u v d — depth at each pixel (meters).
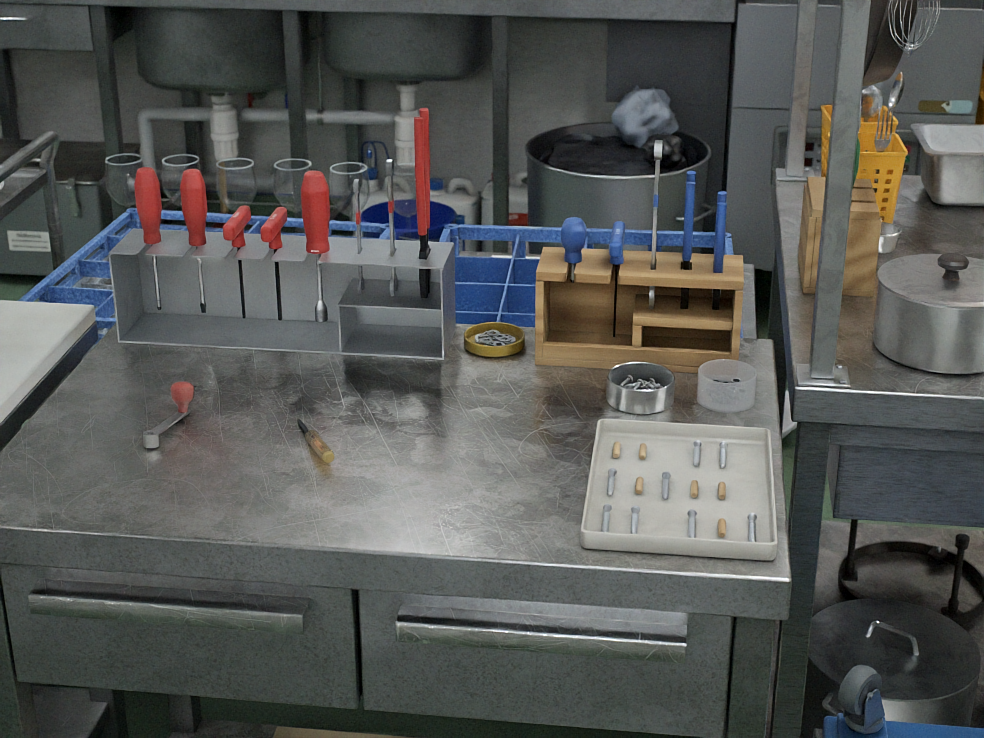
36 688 2.466
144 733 2.757
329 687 1.702
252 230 2.760
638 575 1.577
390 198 1.998
